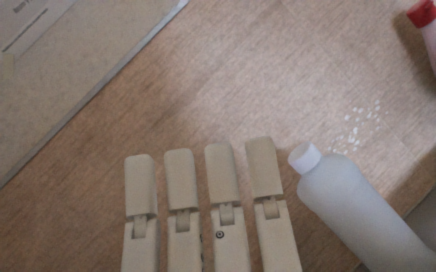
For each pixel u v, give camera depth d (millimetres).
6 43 471
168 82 492
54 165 482
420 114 548
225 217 176
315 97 523
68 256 496
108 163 492
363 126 538
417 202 558
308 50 515
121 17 489
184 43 490
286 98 517
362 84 531
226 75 502
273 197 178
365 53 527
